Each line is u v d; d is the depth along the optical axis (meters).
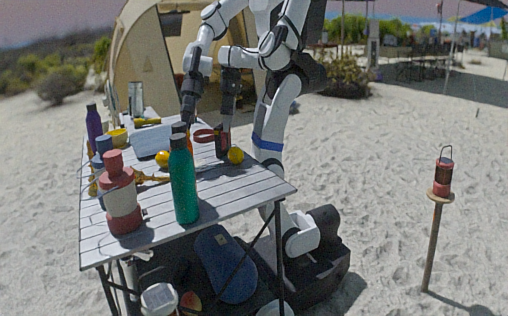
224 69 1.240
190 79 1.142
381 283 1.714
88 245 0.714
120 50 3.918
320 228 1.628
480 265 1.796
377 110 5.163
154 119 1.676
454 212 2.367
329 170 3.068
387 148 3.613
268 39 1.043
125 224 0.767
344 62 5.986
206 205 0.936
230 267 1.116
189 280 1.255
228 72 1.220
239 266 1.041
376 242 2.057
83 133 4.042
